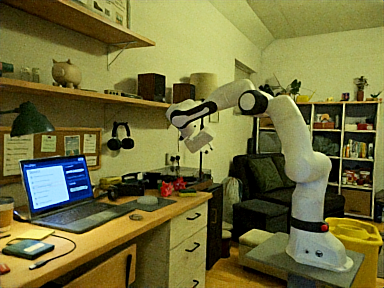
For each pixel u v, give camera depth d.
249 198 3.510
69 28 1.505
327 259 1.078
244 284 2.167
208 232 2.153
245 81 1.302
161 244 1.333
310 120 4.270
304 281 1.132
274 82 4.491
